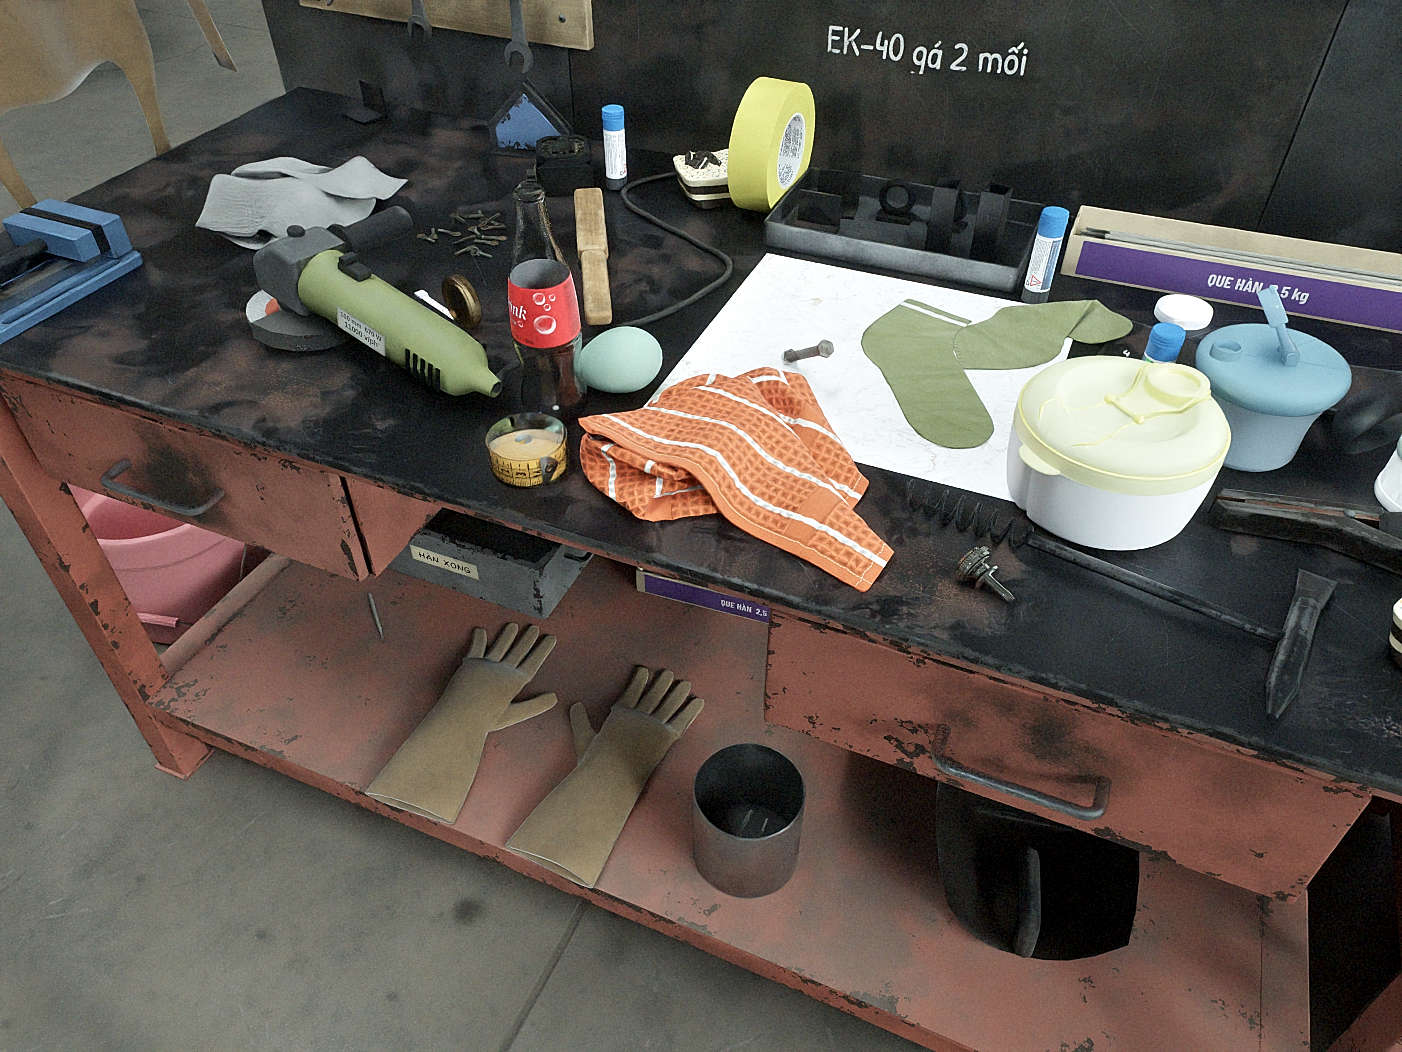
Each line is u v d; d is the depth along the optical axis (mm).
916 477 863
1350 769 651
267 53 4048
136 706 1494
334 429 917
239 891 1456
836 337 1024
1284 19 1057
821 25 1237
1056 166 1227
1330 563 785
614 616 1592
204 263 1142
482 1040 1305
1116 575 758
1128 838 816
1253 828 755
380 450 894
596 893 1268
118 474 1068
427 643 1554
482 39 1430
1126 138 1179
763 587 769
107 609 1373
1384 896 1446
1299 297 1035
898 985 1172
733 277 1116
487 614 1597
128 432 1045
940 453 885
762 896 1248
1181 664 712
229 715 1457
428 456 888
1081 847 1272
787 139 1221
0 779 1597
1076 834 1288
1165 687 698
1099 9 1114
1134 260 1076
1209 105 1128
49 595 1885
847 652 815
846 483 845
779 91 1134
